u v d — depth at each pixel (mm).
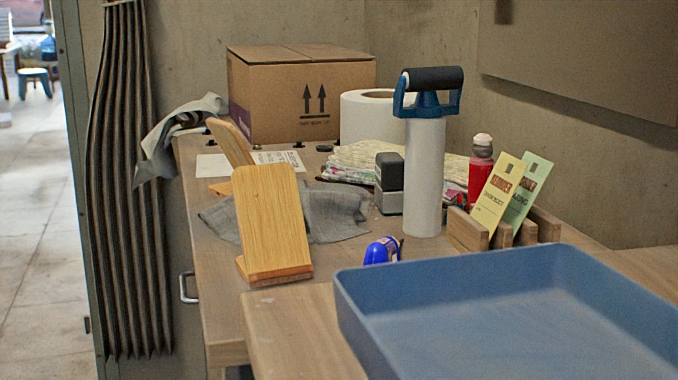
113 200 1662
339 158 1043
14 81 8123
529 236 749
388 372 377
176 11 1611
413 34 1401
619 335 476
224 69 1678
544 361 446
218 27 1646
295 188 738
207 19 1634
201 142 1325
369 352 411
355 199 872
